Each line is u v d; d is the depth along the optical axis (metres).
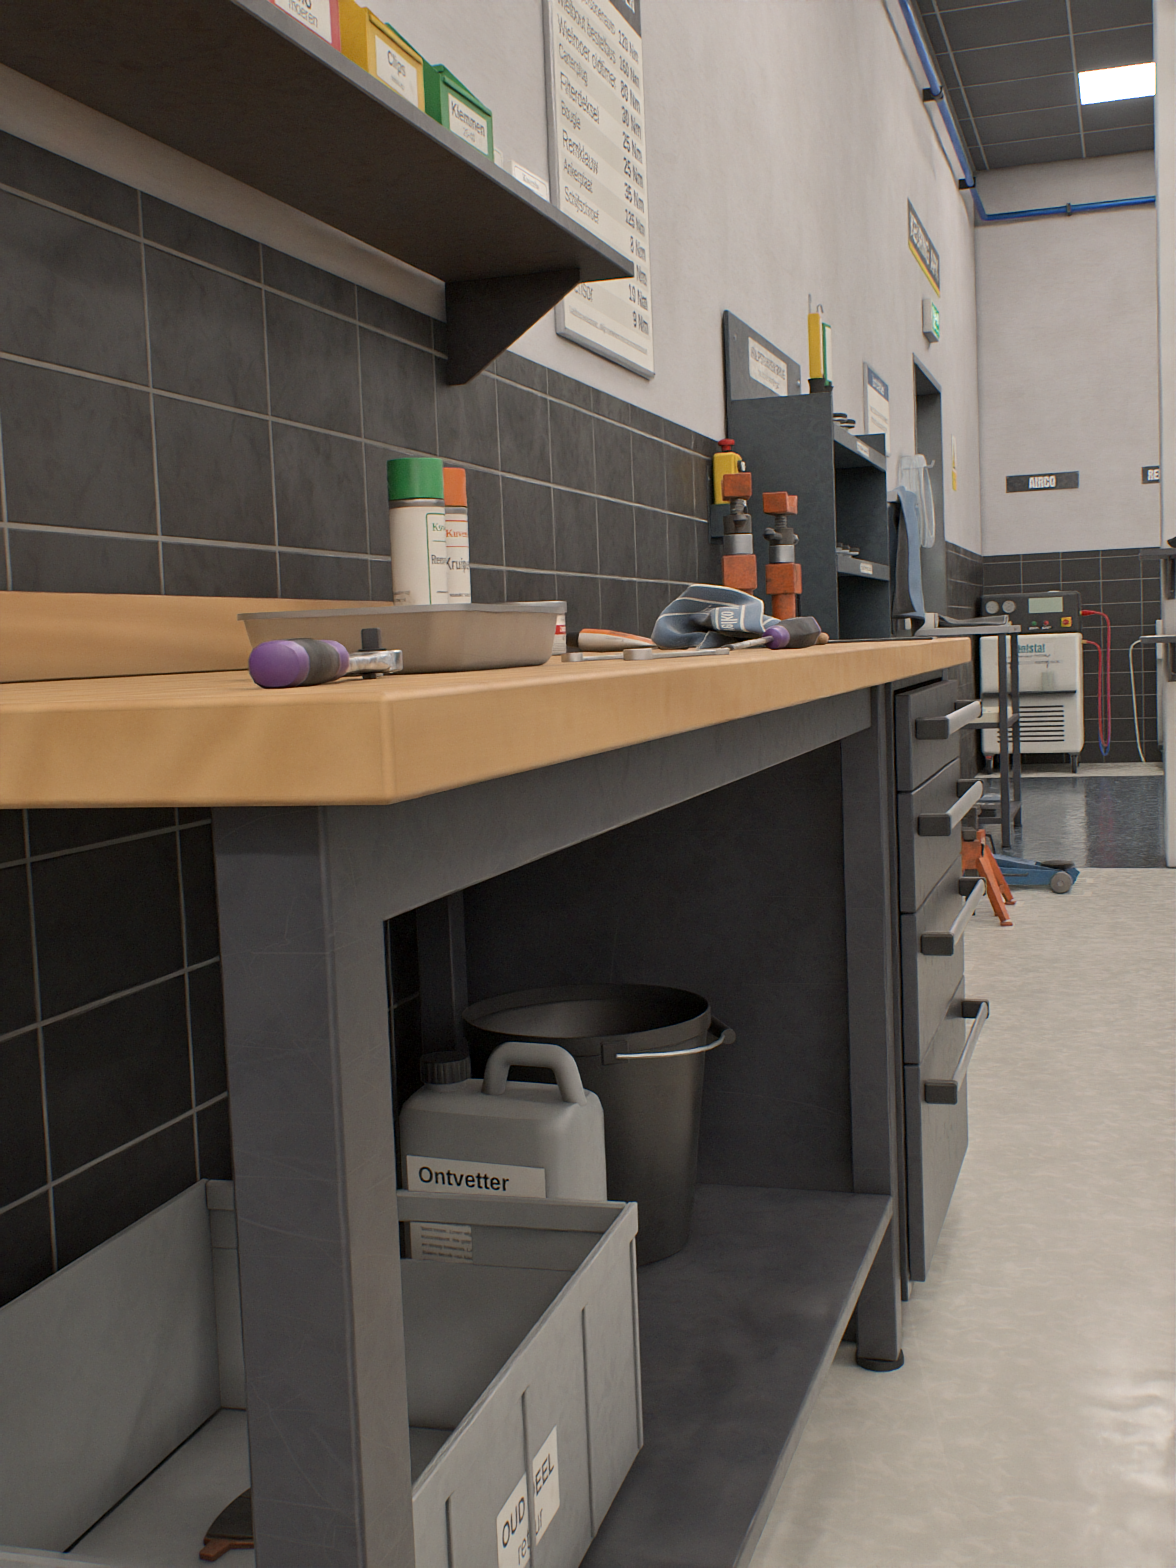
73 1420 1.314
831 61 5.778
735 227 4.329
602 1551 1.283
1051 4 8.083
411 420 2.342
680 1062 1.856
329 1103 0.647
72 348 1.594
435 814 0.763
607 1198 1.837
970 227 10.781
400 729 0.596
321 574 2.076
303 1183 0.653
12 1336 1.241
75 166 1.603
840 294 5.888
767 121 4.734
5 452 1.497
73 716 0.626
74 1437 1.315
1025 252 10.940
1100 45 8.685
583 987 2.082
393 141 1.771
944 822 2.128
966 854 5.233
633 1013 2.066
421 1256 1.662
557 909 2.252
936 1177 2.281
